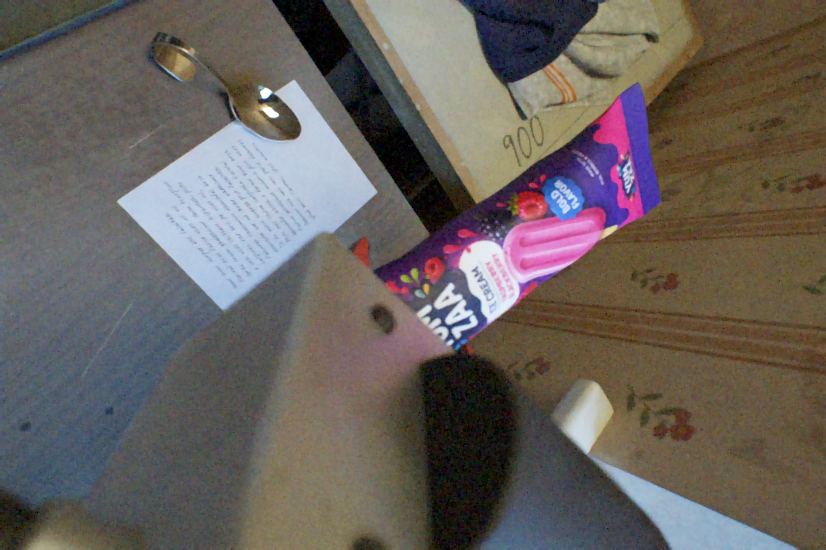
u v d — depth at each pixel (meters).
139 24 0.355
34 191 0.322
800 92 0.517
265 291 0.092
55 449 0.325
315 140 0.421
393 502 0.062
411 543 0.060
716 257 0.384
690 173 0.517
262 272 0.395
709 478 0.249
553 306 0.465
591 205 0.181
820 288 0.303
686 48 0.729
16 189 0.317
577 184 0.178
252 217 0.392
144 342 0.353
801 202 0.377
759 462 0.241
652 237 0.461
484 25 0.506
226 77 0.385
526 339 0.447
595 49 0.552
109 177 0.343
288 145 0.409
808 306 0.297
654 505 0.282
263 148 0.398
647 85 0.675
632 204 0.202
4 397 0.312
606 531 0.074
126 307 0.347
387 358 0.084
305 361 0.064
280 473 0.050
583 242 0.186
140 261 0.352
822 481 0.218
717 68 0.724
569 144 0.189
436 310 0.158
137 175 0.352
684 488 0.253
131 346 0.348
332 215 0.428
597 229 0.187
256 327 0.080
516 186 0.178
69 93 0.332
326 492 0.054
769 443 0.246
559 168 0.180
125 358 0.346
